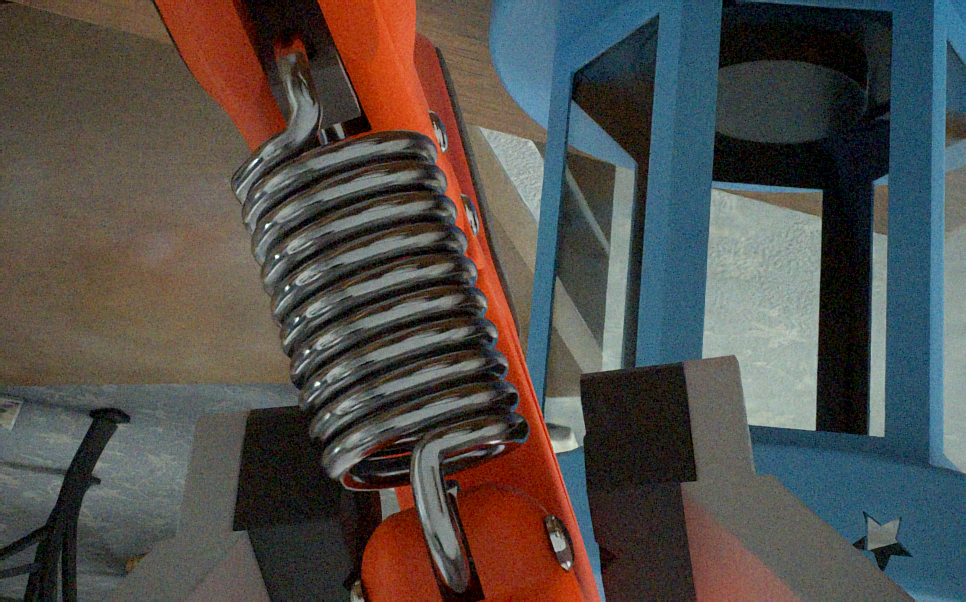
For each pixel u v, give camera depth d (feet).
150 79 3.763
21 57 3.730
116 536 13.023
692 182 1.257
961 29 1.358
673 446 0.561
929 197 1.254
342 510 0.567
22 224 4.482
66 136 4.031
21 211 4.413
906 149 1.267
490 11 1.490
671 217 1.248
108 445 11.109
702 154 1.265
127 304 4.897
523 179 7.395
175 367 5.309
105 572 14.007
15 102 3.909
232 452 0.587
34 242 4.575
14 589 14.752
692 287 1.229
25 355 5.325
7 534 13.211
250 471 0.579
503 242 4.329
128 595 0.546
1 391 10.361
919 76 1.287
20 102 3.907
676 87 1.283
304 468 0.577
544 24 1.415
